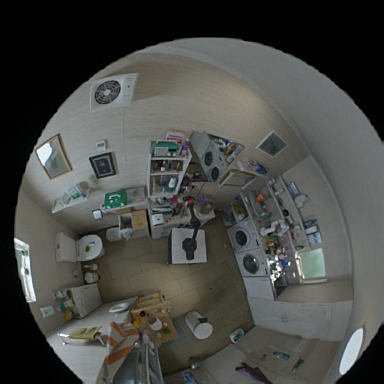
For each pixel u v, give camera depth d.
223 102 0.454
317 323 0.923
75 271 0.880
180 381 0.848
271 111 0.518
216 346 1.754
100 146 0.405
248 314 2.368
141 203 1.059
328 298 0.922
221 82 0.281
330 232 1.217
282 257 1.901
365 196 0.138
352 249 0.694
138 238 1.834
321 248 1.469
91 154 0.411
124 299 1.358
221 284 2.312
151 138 0.607
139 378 0.445
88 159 0.425
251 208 2.099
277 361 0.891
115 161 0.625
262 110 0.521
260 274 2.086
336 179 0.524
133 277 1.597
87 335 0.208
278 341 1.386
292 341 1.177
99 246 1.136
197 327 1.291
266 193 2.230
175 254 1.357
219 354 1.606
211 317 1.973
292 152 1.131
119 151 0.563
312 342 0.832
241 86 0.309
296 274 1.888
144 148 0.666
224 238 2.703
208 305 2.038
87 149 0.349
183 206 1.552
